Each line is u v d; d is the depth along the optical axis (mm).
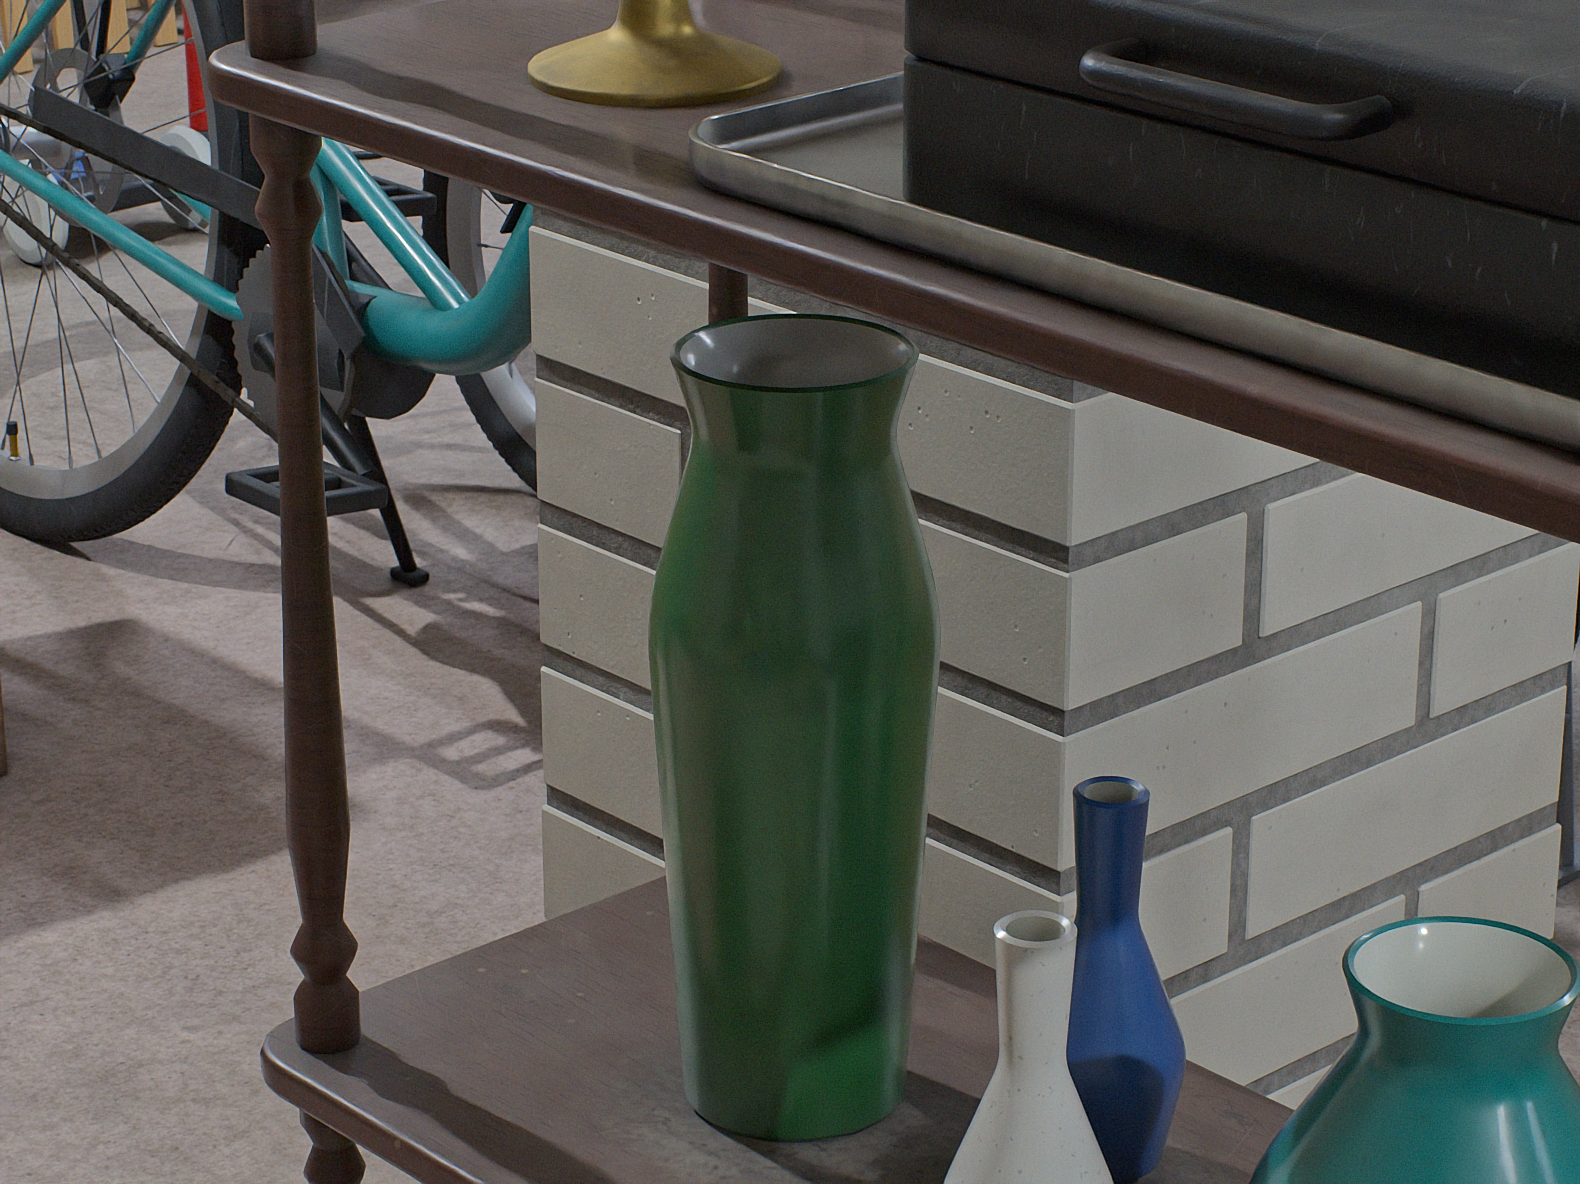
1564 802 2992
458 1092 1573
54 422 3969
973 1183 1383
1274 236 1143
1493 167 1080
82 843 3063
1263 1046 1903
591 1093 1572
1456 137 1086
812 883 1485
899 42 1479
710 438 1450
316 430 1516
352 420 3439
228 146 3333
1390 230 1111
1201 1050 1871
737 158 1277
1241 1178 1510
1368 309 1124
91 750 3226
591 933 1702
